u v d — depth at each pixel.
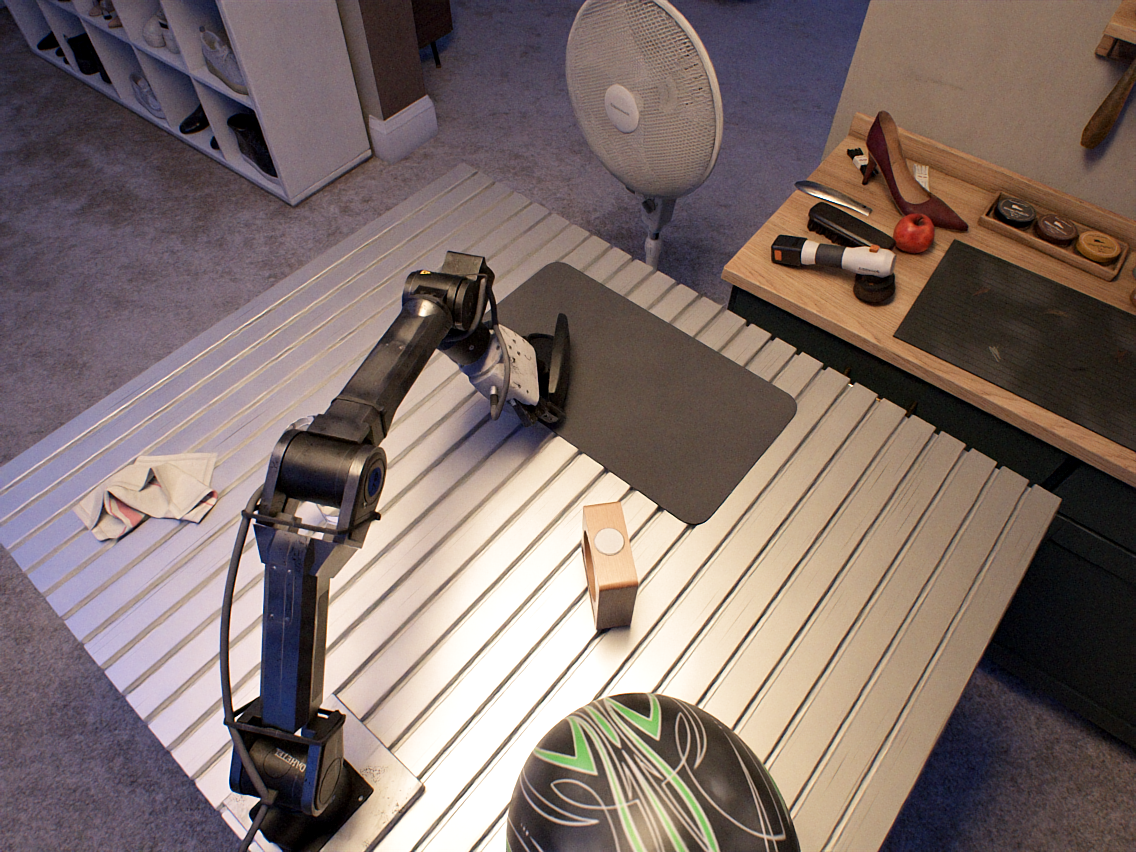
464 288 0.828
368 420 0.671
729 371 1.157
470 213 1.376
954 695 0.875
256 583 0.961
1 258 2.536
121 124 3.004
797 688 0.879
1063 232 1.404
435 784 0.814
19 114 3.046
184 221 2.654
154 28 2.576
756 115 3.079
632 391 1.132
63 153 2.889
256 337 1.192
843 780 0.820
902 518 1.013
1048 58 1.334
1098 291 1.356
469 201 1.410
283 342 1.187
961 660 0.900
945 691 0.878
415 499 1.023
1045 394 1.209
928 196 1.490
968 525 1.009
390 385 0.708
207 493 1.004
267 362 1.163
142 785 1.582
